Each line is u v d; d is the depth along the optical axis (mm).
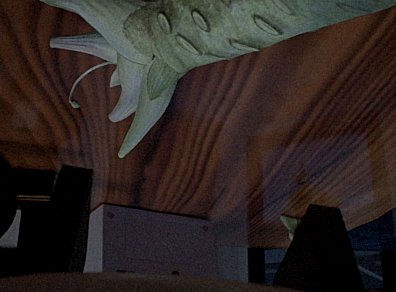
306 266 64
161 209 390
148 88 134
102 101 215
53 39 150
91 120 234
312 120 229
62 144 264
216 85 200
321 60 180
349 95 205
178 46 130
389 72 186
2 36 169
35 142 262
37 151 275
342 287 55
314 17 113
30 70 191
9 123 239
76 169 62
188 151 270
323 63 182
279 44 171
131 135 139
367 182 316
